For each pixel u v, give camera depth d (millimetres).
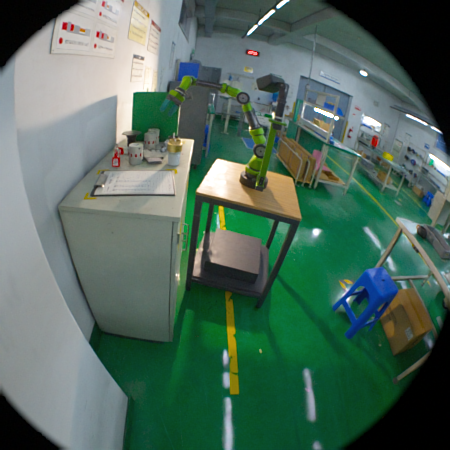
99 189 814
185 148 1294
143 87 1586
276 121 684
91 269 897
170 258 848
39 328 272
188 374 1152
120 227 767
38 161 564
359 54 3705
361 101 6411
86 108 800
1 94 136
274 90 680
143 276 909
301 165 3307
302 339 1392
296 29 3412
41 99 481
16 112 389
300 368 1209
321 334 1423
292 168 3730
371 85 5880
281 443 795
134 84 1350
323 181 3437
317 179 3418
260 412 974
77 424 325
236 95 1075
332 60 5632
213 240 1738
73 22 431
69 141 736
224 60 6131
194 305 1560
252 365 1231
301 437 810
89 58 665
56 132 628
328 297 1717
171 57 2430
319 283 1842
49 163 632
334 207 3099
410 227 1268
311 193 3344
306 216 2738
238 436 850
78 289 970
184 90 1096
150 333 1195
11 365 180
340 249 2279
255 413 970
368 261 2164
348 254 2224
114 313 1089
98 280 937
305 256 2116
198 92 2693
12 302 211
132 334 1217
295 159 3608
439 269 879
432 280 1969
